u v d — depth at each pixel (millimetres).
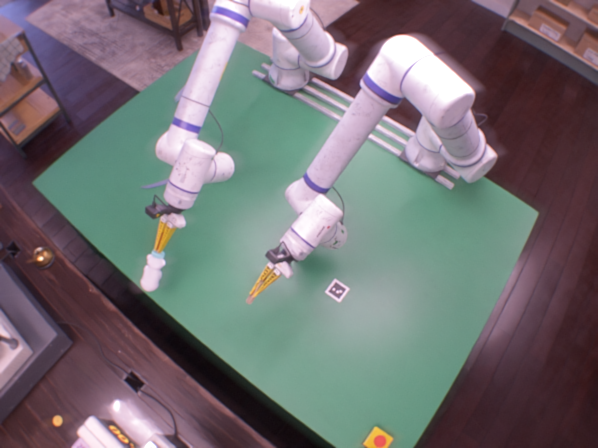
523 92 3127
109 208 1635
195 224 1613
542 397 1994
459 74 3173
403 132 1870
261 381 1342
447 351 1406
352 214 1659
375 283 1523
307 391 1332
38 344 1057
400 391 1338
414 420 1292
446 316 1468
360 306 1479
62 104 2888
